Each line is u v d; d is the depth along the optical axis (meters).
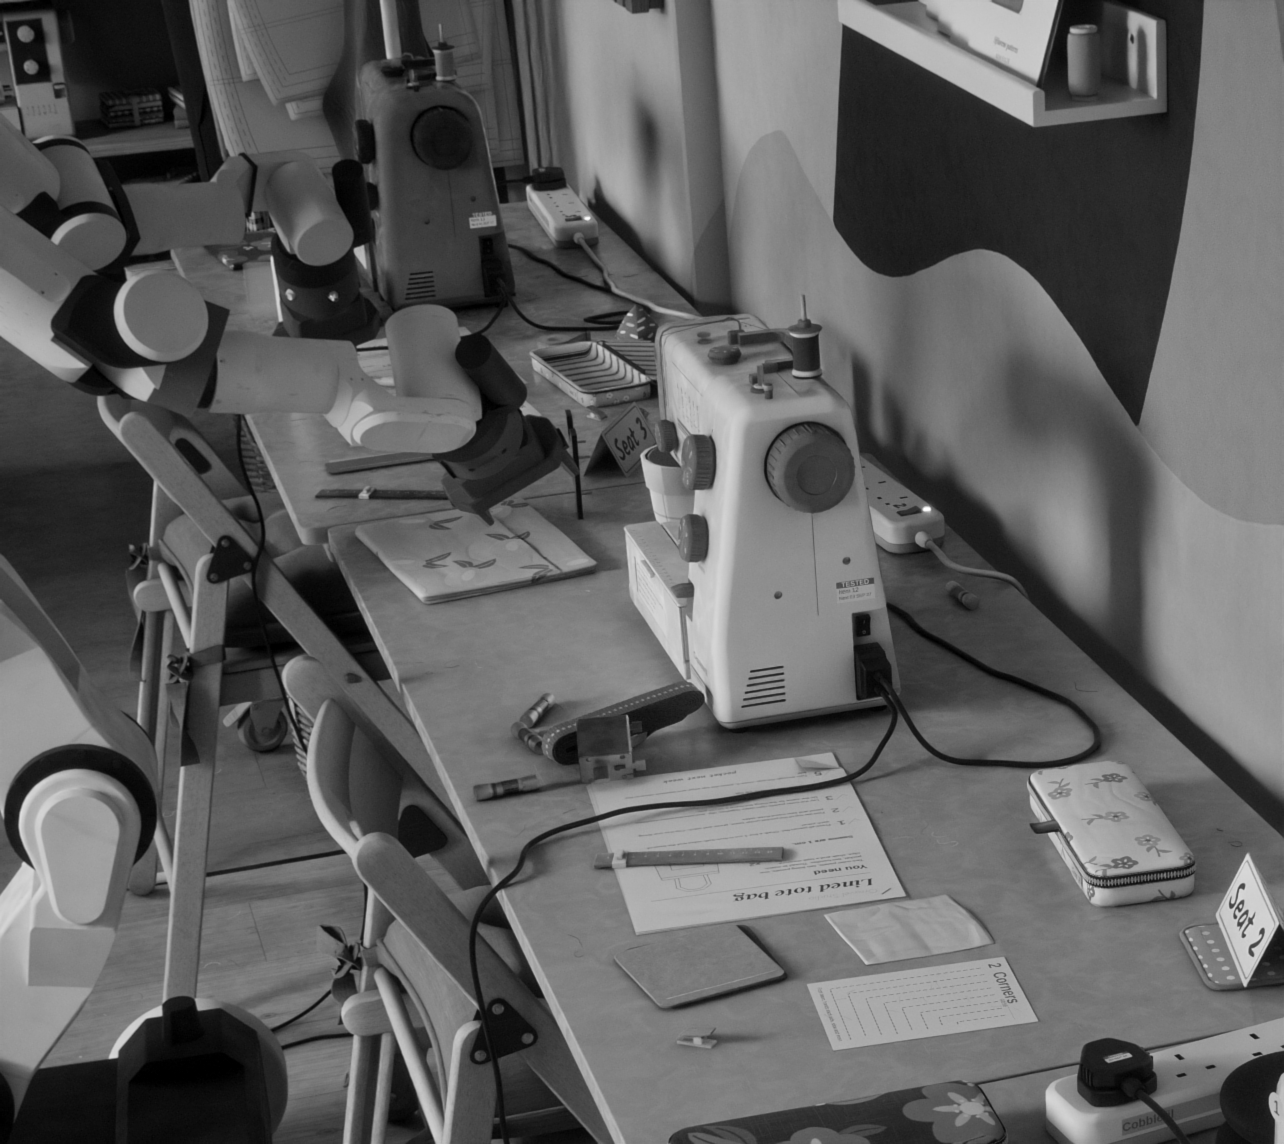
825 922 2.355
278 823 4.398
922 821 2.519
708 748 2.676
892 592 3.016
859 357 3.555
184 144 6.916
